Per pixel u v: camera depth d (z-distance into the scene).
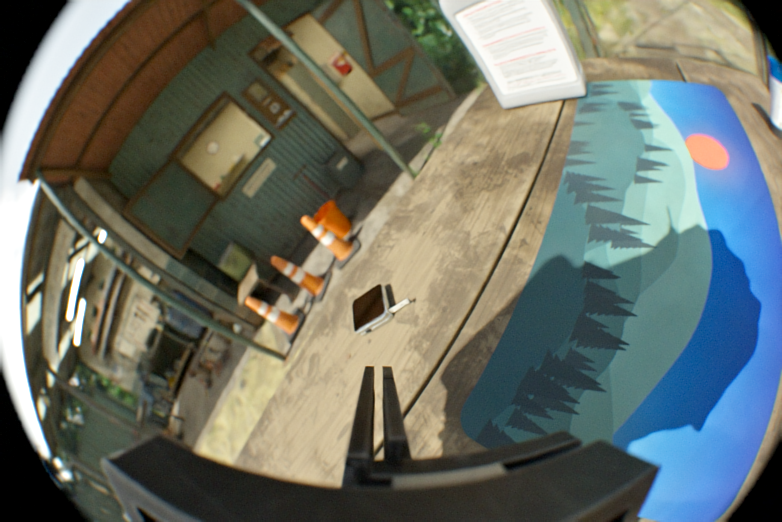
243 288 2.016
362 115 1.637
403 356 0.217
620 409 0.094
